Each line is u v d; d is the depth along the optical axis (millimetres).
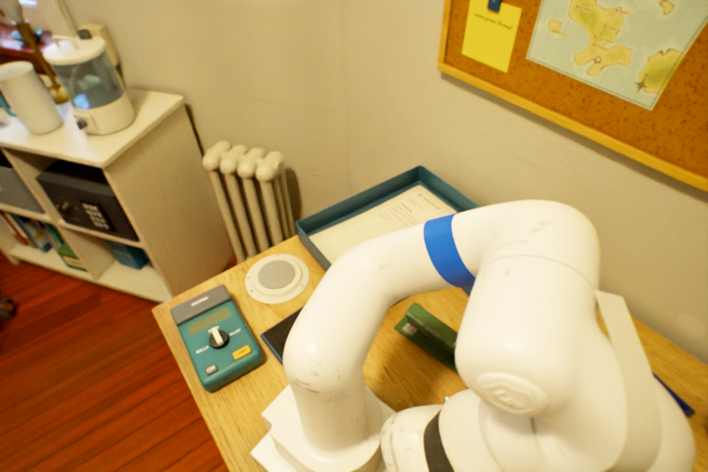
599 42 596
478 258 368
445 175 1008
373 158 1234
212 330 701
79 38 1156
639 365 270
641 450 255
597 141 657
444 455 393
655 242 672
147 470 1322
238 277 849
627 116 610
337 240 887
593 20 590
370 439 536
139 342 1640
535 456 314
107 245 1771
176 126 1405
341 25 1085
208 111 1440
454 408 397
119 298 1793
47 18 1391
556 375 248
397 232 440
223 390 688
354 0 1004
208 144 1548
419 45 897
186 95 1428
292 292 810
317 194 1521
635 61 571
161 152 1366
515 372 254
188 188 1526
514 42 703
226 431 644
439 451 400
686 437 271
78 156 1182
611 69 599
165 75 1402
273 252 890
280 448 560
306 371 395
